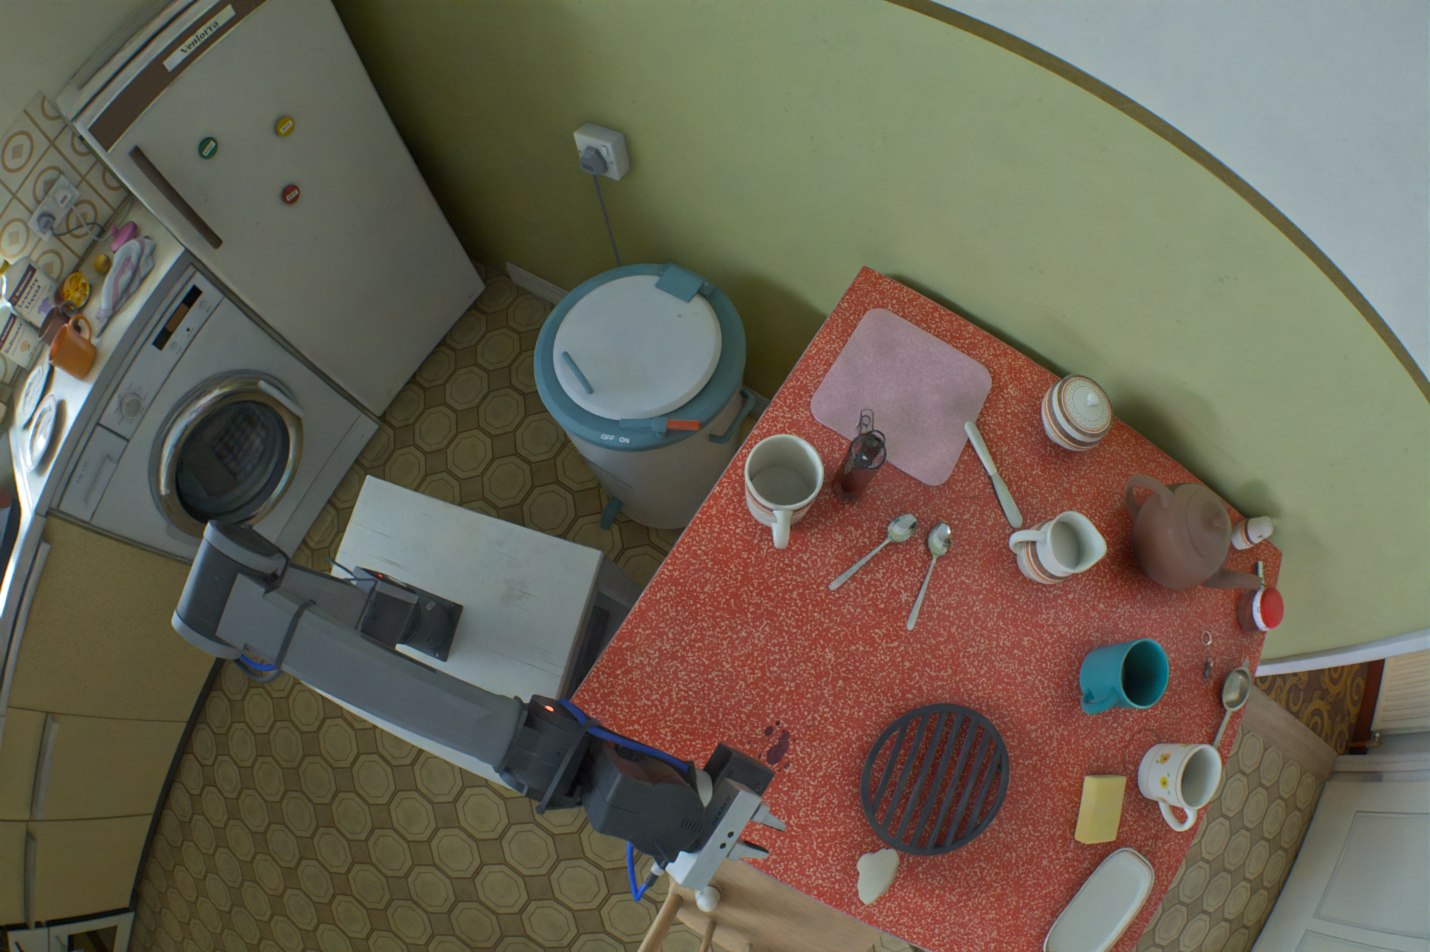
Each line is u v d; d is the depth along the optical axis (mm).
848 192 725
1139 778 547
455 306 1516
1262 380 499
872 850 554
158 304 706
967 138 540
